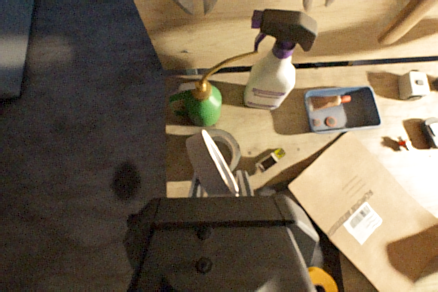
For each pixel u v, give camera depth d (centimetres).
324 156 44.2
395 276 38.0
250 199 12.7
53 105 141.8
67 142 136.2
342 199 42.4
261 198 12.7
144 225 11.0
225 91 48.0
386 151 45.3
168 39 35.5
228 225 11.0
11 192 128.5
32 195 128.3
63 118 139.8
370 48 42.1
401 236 41.0
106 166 133.0
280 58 30.9
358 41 39.6
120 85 145.9
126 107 142.3
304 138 45.7
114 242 123.0
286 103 47.5
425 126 45.1
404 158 45.0
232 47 38.7
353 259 38.7
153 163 133.9
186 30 33.8
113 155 134.7
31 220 125.0
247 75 49.0
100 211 126.8
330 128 46.2
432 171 44.5
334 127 46.3
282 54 30.0
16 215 125.6
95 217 126.0
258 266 8.8
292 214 11.4
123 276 119.0
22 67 143.3
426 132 45.1
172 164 44.0
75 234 123.7
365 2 30.9
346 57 44.6
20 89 144.1
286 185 42.7
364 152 44.8
